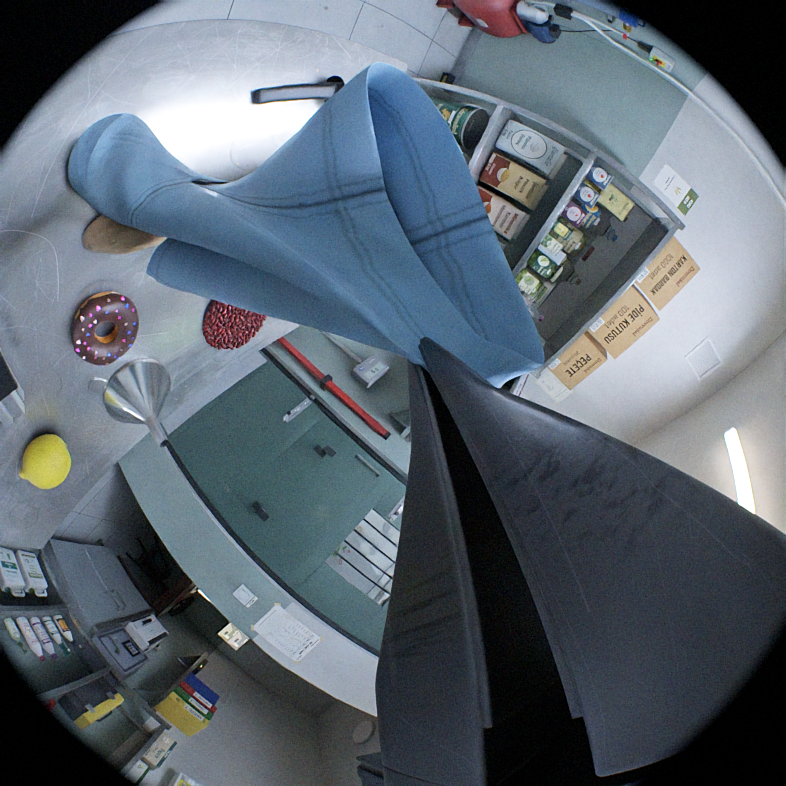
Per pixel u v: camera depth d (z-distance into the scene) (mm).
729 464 562
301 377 1661
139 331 250
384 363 1776
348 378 1755
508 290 65
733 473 507
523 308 64
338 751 798
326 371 1736
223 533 1071
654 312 822
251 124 162
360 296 63
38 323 96
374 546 1329
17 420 94
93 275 142
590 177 662
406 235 78
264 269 63
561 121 690
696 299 765
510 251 1541
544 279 1346
